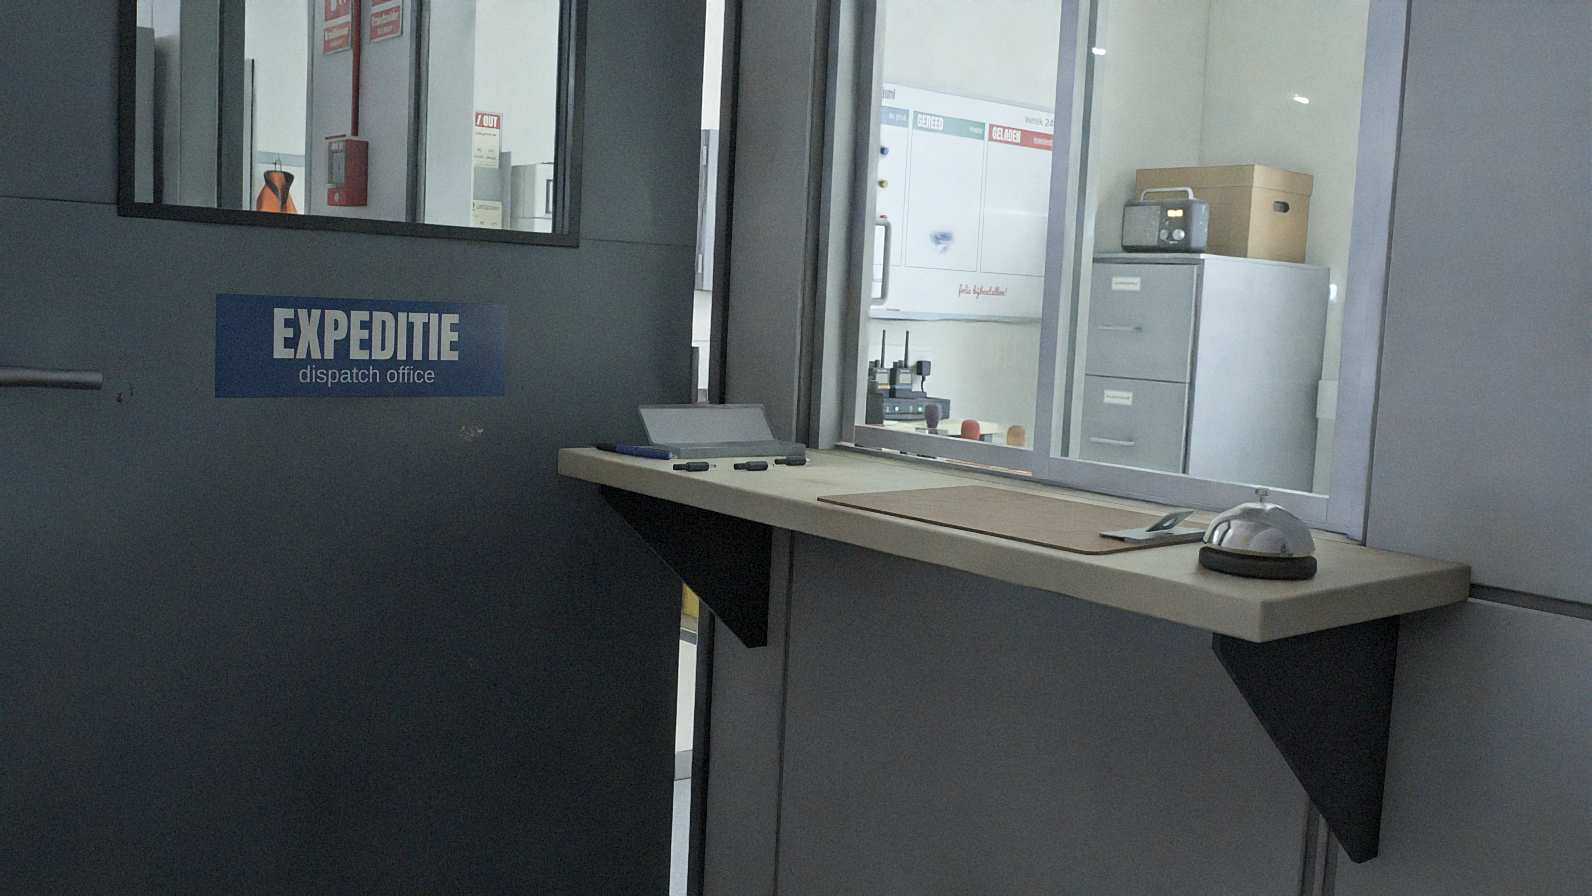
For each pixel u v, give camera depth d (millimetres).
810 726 1796
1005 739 1542
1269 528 1037
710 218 3219
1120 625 1420
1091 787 1453
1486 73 1127
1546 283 1096
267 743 1587
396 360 1634
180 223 1470
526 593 1774
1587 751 1080
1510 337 1118
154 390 1472
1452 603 1131
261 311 1531
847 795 1745
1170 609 1014
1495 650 1133
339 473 1606
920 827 1647
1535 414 1105
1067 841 1479
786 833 1839
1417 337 1177
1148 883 1400
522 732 1792
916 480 1528
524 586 1772
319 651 1614
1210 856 1344
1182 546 1167
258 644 1569
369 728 1662
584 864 1872
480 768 1759
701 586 1781
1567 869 1093
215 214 1489
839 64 1757
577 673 1834
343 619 1628
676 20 1823
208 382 1505
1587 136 1070
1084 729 1458
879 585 1691
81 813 1469
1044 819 1502
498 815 1783
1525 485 1112
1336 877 1244
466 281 1679
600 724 1865
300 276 1555
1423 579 1094
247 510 1546
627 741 1894
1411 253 1179
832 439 1815
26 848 1439
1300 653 1098
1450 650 1161
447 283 1664
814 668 1787
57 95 1385
